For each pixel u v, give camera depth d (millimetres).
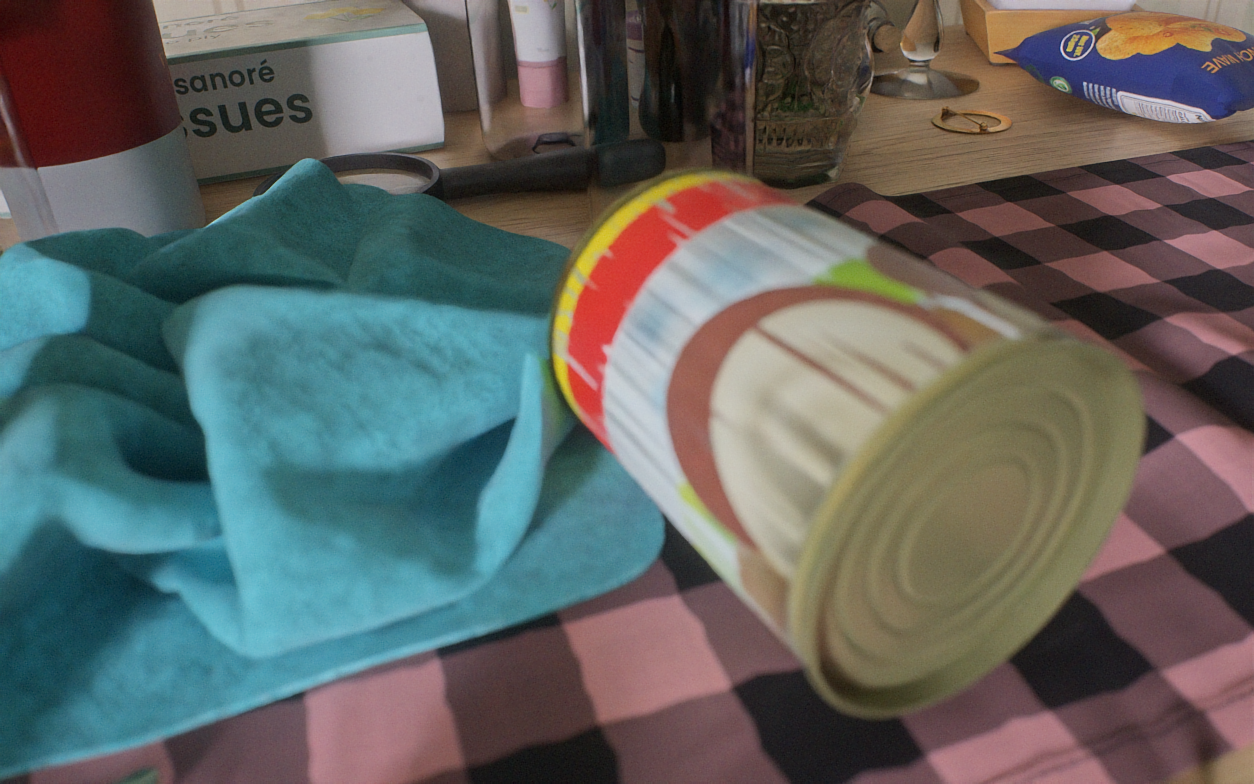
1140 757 165
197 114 440
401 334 223
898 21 696
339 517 190
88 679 190
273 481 185
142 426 205
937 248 321
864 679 169
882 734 173
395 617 194
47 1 316
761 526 152
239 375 196
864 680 169
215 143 450
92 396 196
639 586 208
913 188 410
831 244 177
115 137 350
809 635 146
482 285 278
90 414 190
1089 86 476
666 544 219
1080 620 194
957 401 135
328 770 172
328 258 337
